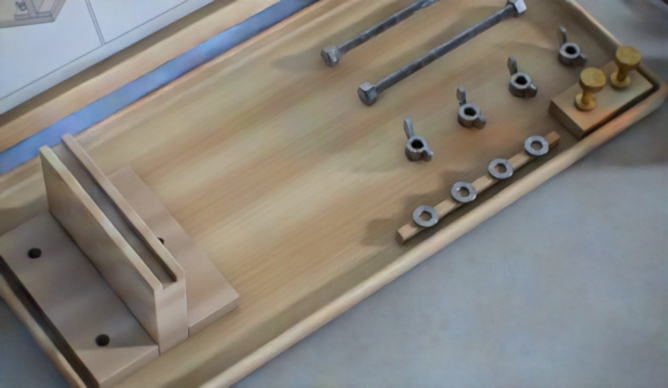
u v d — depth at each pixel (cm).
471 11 79.9
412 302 70.4
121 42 75.0
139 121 75.0
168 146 74.2
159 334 66.2
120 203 65.3
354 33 78.7
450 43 77.6
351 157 74.3
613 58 78.3
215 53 78.1
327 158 74.2
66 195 66.8
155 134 74.6
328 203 72.8
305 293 69.9
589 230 73.0
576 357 69.1
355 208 72.7
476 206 73.0
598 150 75.7
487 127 75.7
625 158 75.5
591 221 73.3
